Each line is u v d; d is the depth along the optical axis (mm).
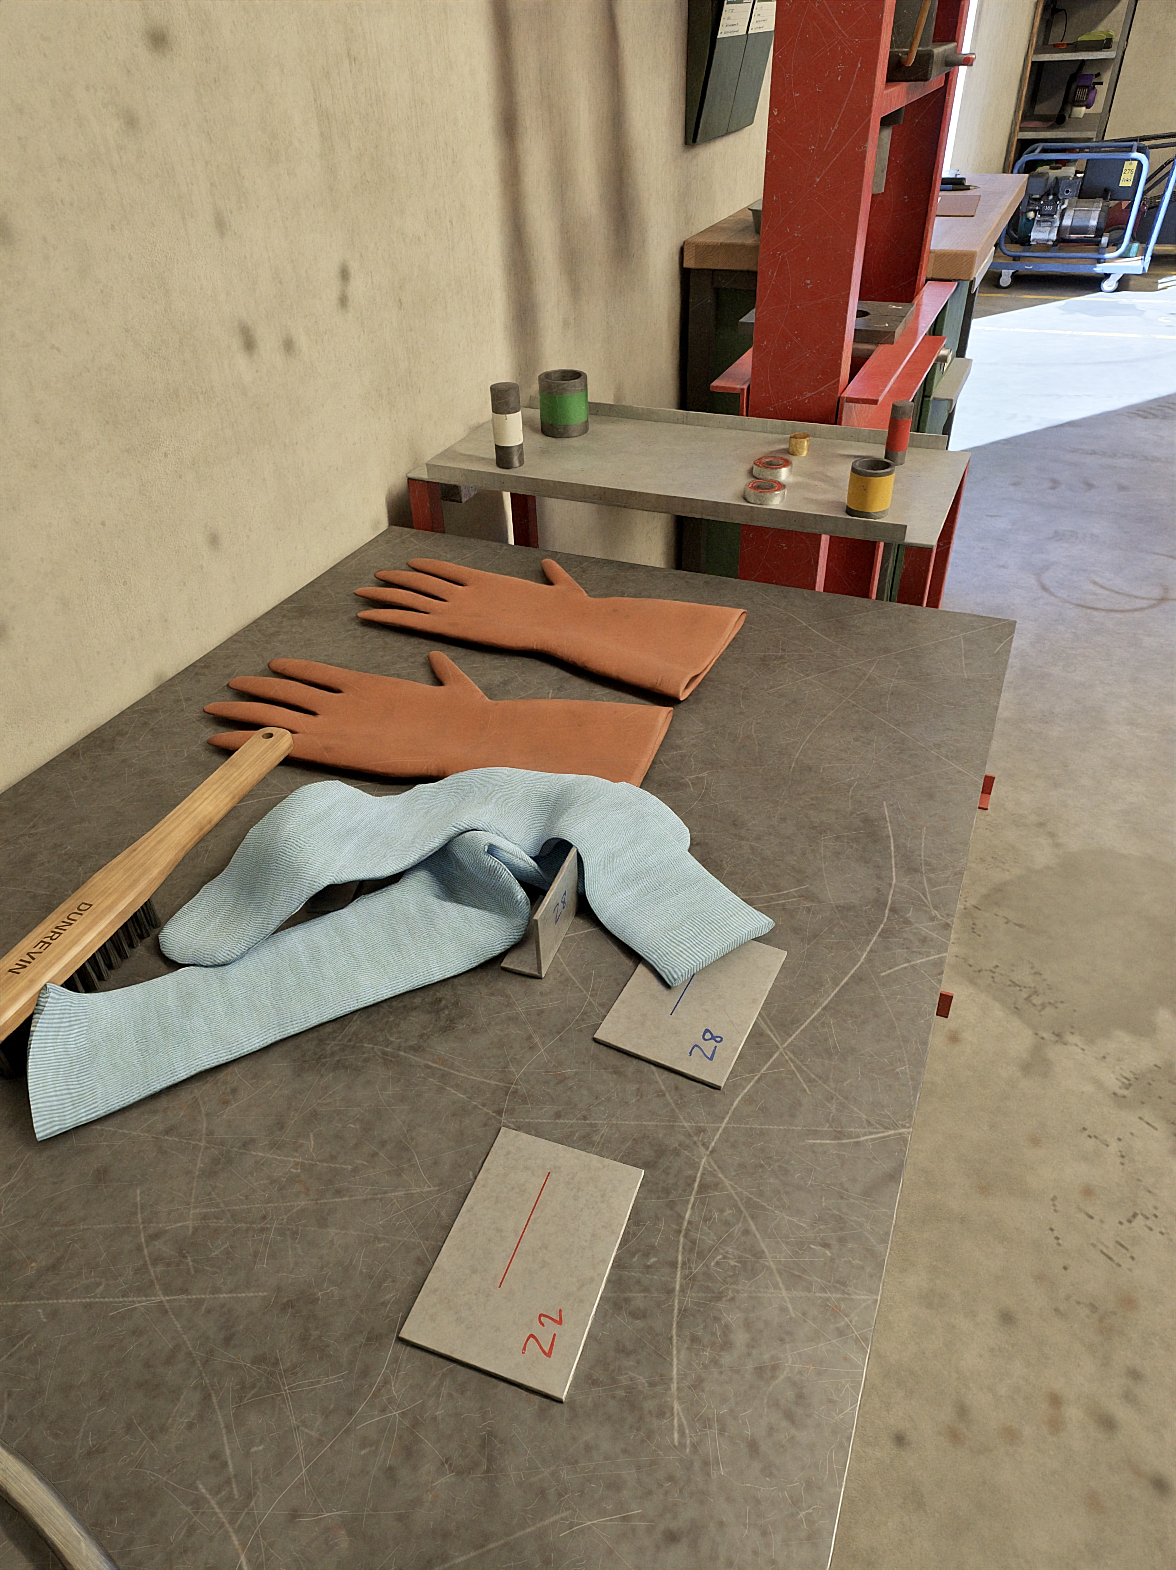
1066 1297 1247
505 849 597
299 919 610
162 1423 395
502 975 570
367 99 966
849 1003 548
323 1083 516
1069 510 3144
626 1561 357
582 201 1404
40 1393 406
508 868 606
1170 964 1666
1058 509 3153
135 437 799
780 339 1138
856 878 627
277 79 861
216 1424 394
